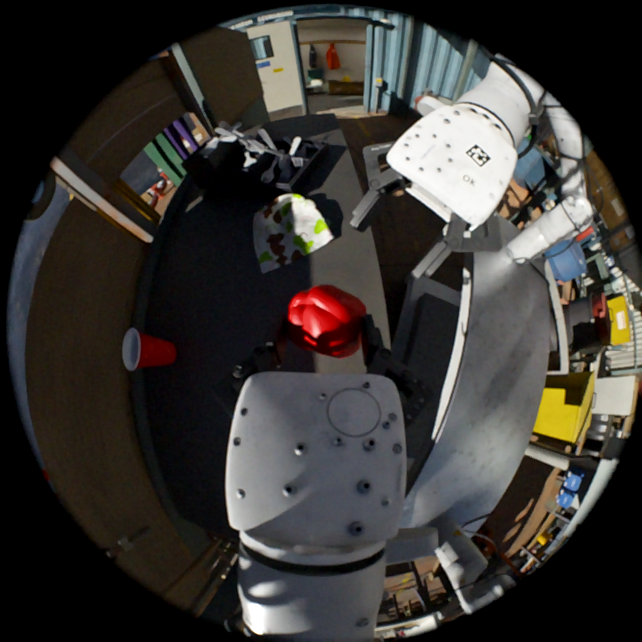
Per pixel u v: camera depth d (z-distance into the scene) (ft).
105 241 0.675
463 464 0.911
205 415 0.949
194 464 0.879
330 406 0.304
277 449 0.242
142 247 1.138
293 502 0.179
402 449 0.247
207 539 0.968
